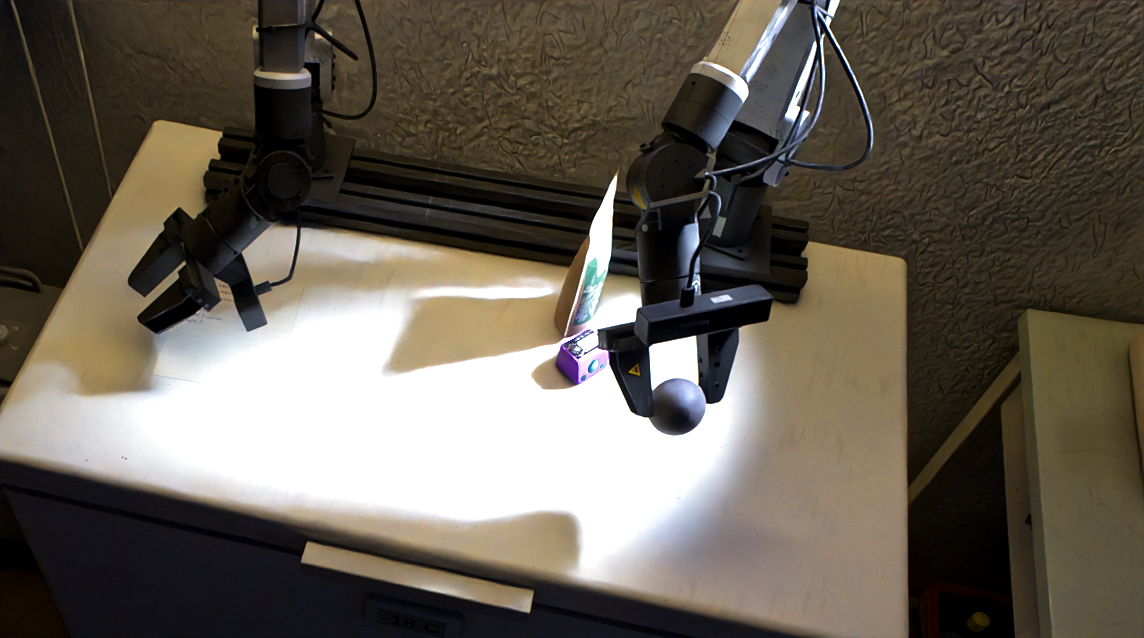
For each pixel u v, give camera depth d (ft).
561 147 4.862
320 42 3.972
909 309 5.157
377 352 4.205
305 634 4.535
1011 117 4.313
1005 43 4.105
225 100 5.079
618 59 4.460
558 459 3.968
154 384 4.087
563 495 3.886
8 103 5.403
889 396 4.166
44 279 6.436
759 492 3.918
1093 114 4.258
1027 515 4.692
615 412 4.088
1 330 5.587
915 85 4.282
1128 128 4.283
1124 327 4.905
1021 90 4.226
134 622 4.841
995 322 5.110
